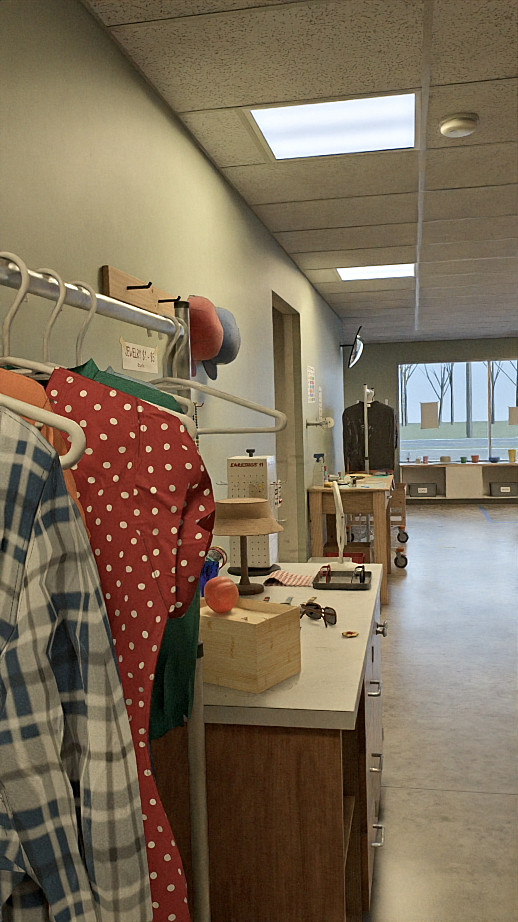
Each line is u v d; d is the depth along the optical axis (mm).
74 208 1856
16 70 1591
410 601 5862
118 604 722
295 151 3082
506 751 3272
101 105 2030
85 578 428
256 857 1645
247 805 1641
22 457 424
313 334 6341
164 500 698
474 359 11775
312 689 1681
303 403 5692
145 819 727
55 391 715
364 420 7060
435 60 2298
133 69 2272
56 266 1756
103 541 722
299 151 3084
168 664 911
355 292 6766
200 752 1503
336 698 1624
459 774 3079
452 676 4202
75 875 443
